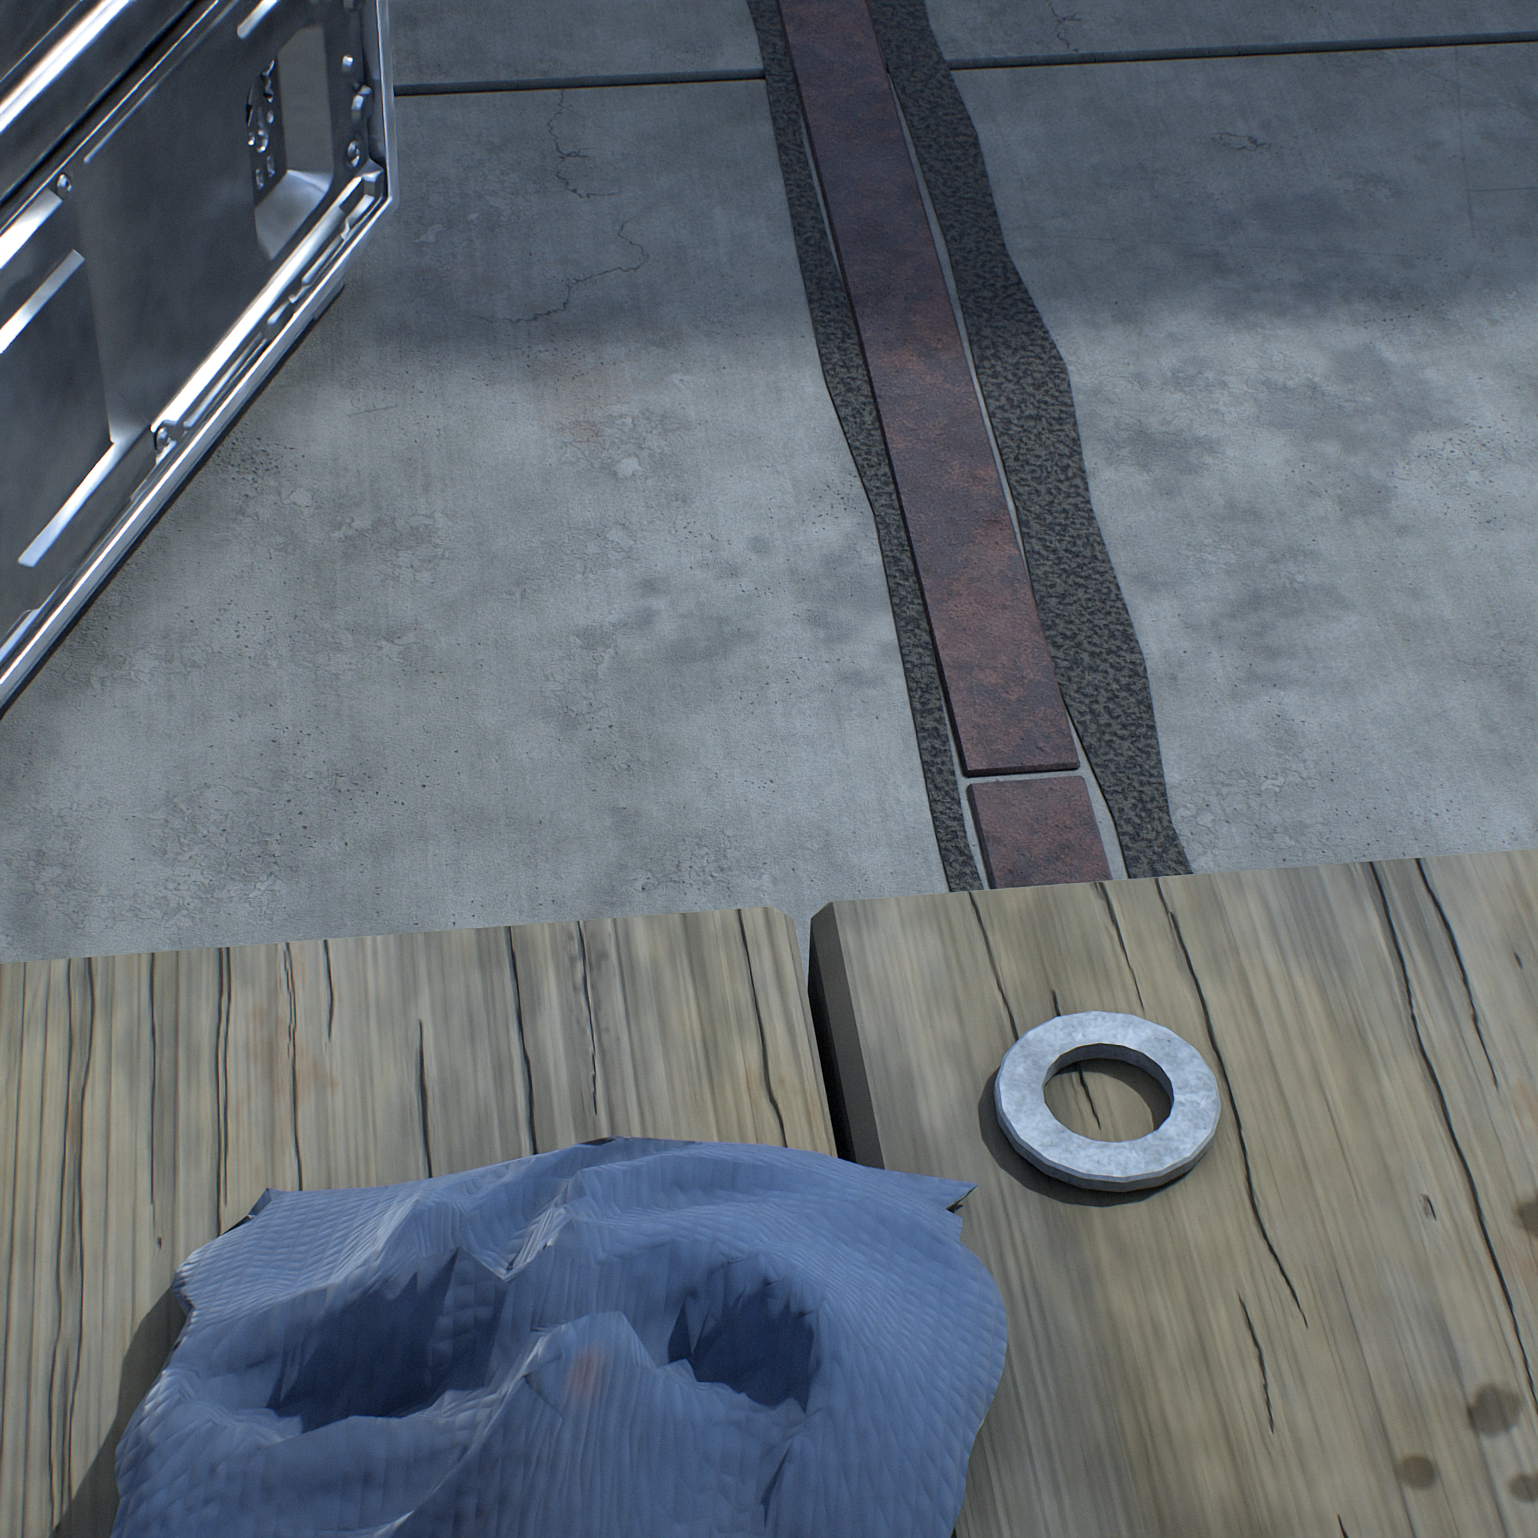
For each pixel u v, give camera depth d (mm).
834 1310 402
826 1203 425
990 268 2057
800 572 1851
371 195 1989
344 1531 387
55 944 1638
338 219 1952
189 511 1875
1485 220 2109
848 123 2162
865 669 1795
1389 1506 413
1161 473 1921
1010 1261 439
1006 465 1920
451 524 1873
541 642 1804
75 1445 415
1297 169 2144
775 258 2061
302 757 1736
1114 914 484
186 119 1757
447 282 2035
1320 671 1803
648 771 1735
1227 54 2245
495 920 1657
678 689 1780
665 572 1848
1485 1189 449
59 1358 424
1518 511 1904
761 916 482
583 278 2041
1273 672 1802
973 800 1722
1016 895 487
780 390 1967
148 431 1749
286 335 1910
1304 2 2286
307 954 475
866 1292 412
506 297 2025
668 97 2185
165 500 1869
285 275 1910
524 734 1753
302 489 1891
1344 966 478
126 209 1720
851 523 1882
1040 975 475
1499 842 1713
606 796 1721
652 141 2148
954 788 1730
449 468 1908
